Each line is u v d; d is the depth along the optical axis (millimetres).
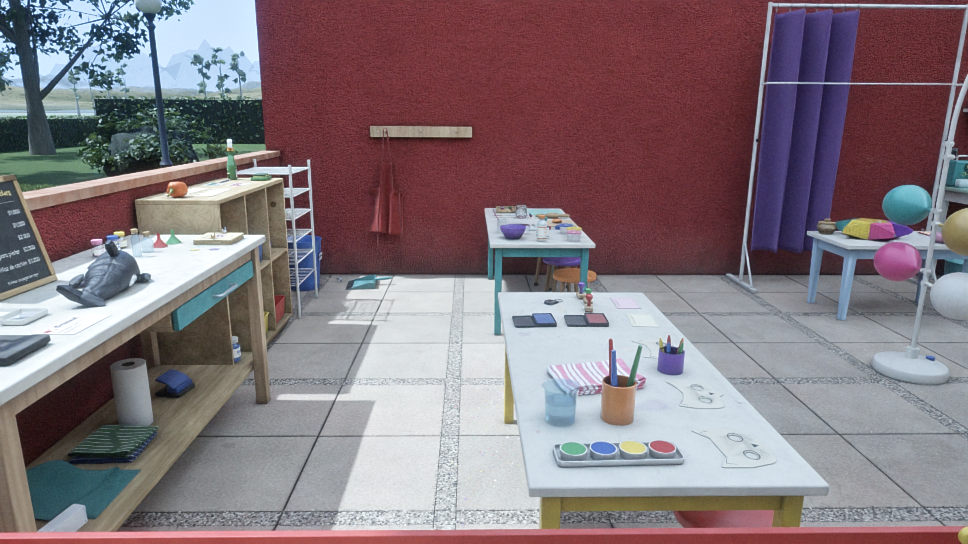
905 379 3107
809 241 4820
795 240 4772
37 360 1330
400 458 2392
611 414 1484
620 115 4873
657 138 4921
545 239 3630
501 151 4922
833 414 2767
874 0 4708
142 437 2102
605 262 5152
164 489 2184
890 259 3258
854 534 968
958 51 4516
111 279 1771
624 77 4806
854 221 4120
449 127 4836
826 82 4604
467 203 5014
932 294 2927
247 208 3418
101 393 2536
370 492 2176
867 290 4750
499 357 3394
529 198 5014
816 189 4732
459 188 4985
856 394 2968
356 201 4994
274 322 3575
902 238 4120
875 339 3704
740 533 964
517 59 4760
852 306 4346
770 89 4636
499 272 3638
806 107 4579
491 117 4859
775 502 1303
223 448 2454
